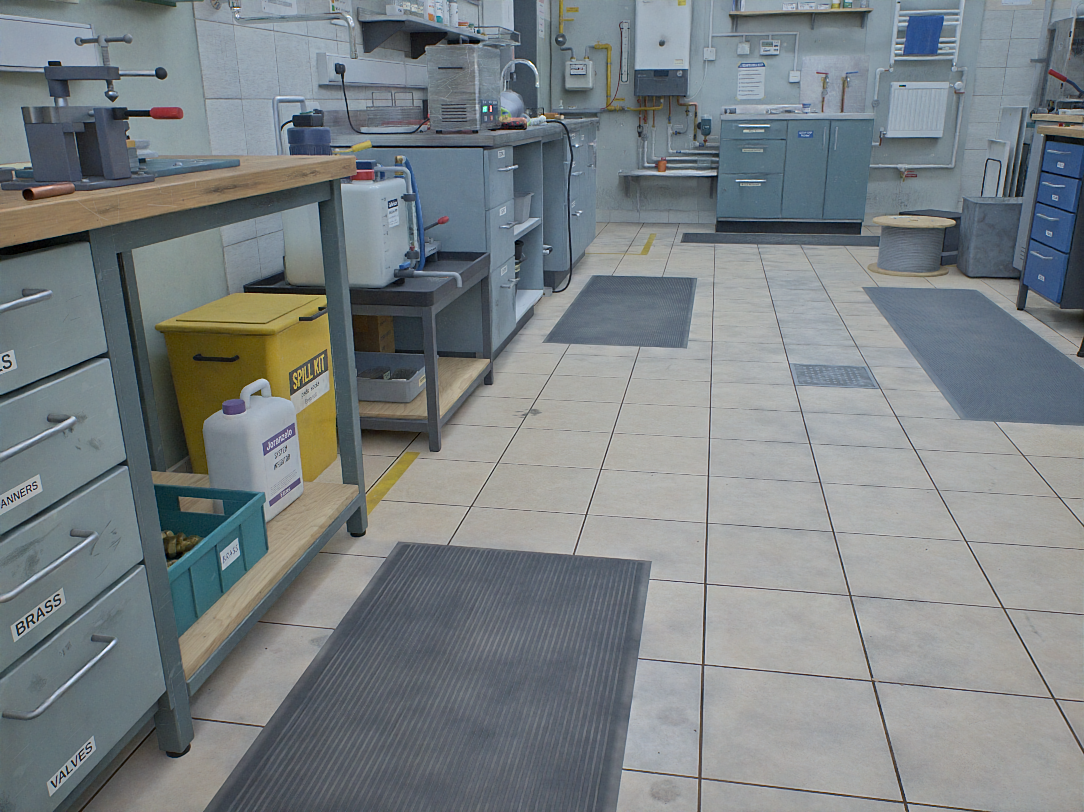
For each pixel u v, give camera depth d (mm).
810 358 3625
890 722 1507
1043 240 4120
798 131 6684
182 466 2425
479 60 3109
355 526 2153
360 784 1374
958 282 5089
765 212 6911
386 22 3464
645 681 1619
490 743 1460
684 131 7376
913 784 1370
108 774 1405
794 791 1359
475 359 3275
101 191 1170
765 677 1627
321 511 1977
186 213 1382
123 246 1238
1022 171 6355
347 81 3290
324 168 1773
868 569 1997
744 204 6919
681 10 6809
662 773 1399
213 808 1332
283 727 1501
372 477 2511
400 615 1826
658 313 4396
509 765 1411
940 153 7088
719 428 2862
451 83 3138
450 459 2634
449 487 2442
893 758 1426
